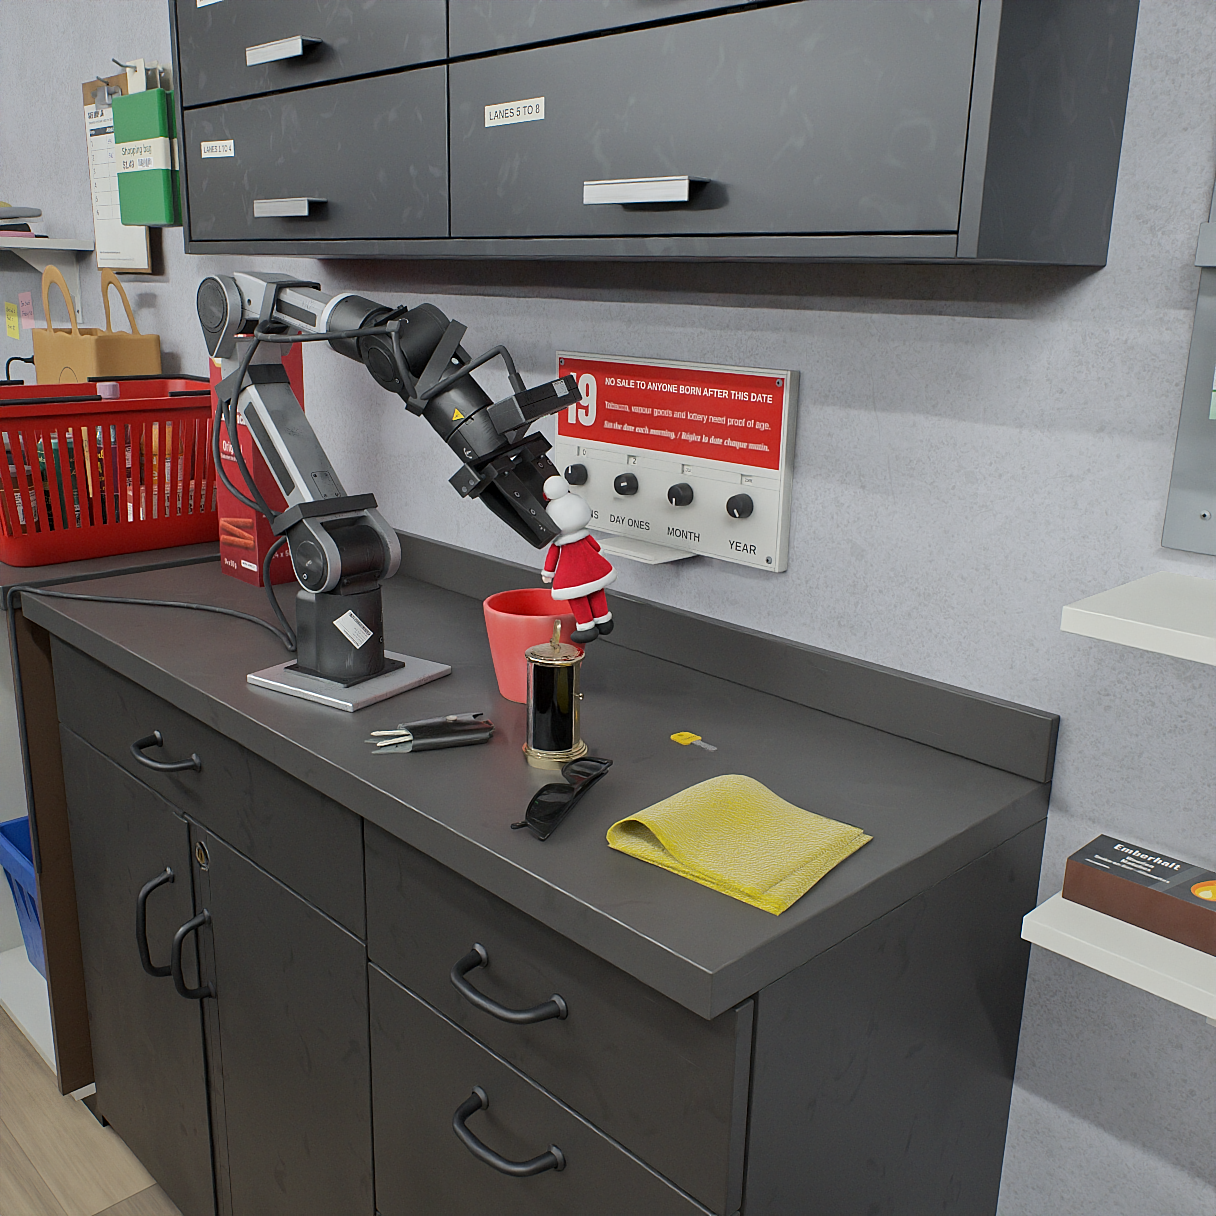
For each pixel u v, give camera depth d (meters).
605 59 1.015
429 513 1.648
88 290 2.356
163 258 2.100
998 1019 1.064
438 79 1.177
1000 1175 1.145
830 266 1.118
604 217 1.046
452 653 1.347
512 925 0.934
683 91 0.960
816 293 1.134
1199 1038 0.985
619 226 1.035
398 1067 1.103
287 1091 1.289
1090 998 1.049
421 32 1.184
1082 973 1.051
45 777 1.689
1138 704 0.975
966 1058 1.033
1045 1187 1.114
